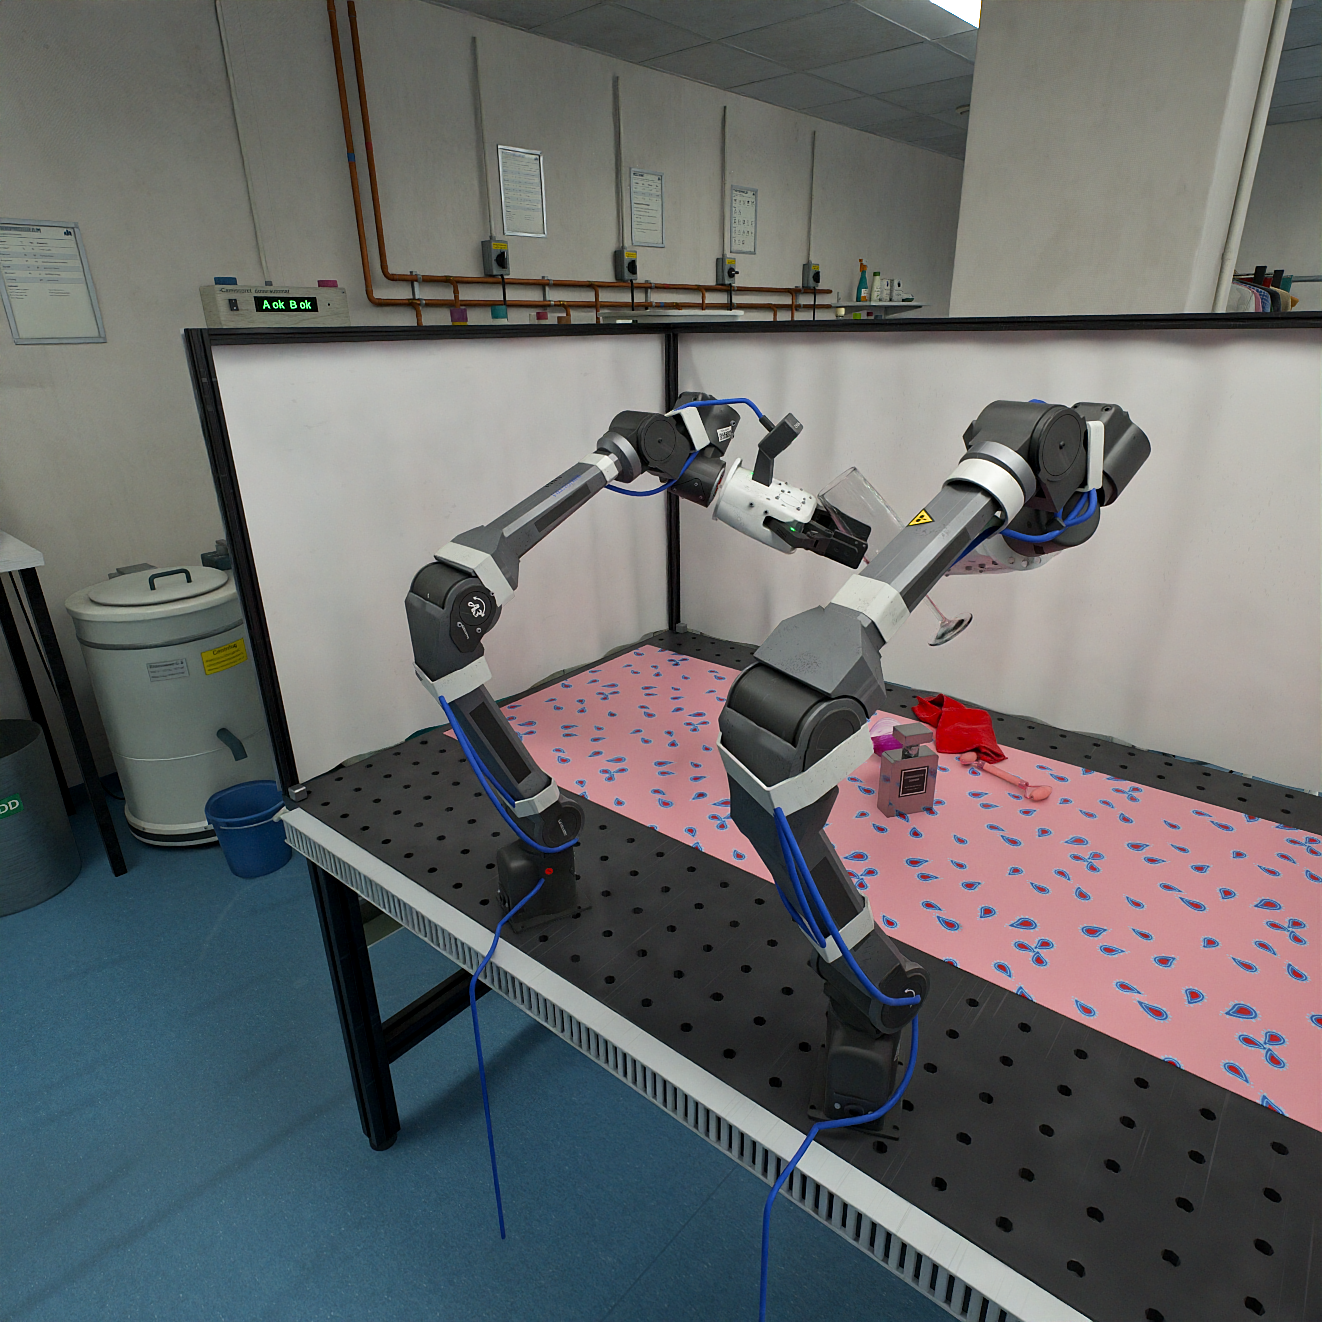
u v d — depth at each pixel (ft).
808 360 5.010
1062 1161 2.258
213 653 7.332
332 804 4.012
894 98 13.701
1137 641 4.321
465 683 2.660
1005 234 5.486
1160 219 4.914
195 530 8.853
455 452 4.476
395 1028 4.895
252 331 3.460
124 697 7.177
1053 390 4.182
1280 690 3.961
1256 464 3.757
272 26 8.283
